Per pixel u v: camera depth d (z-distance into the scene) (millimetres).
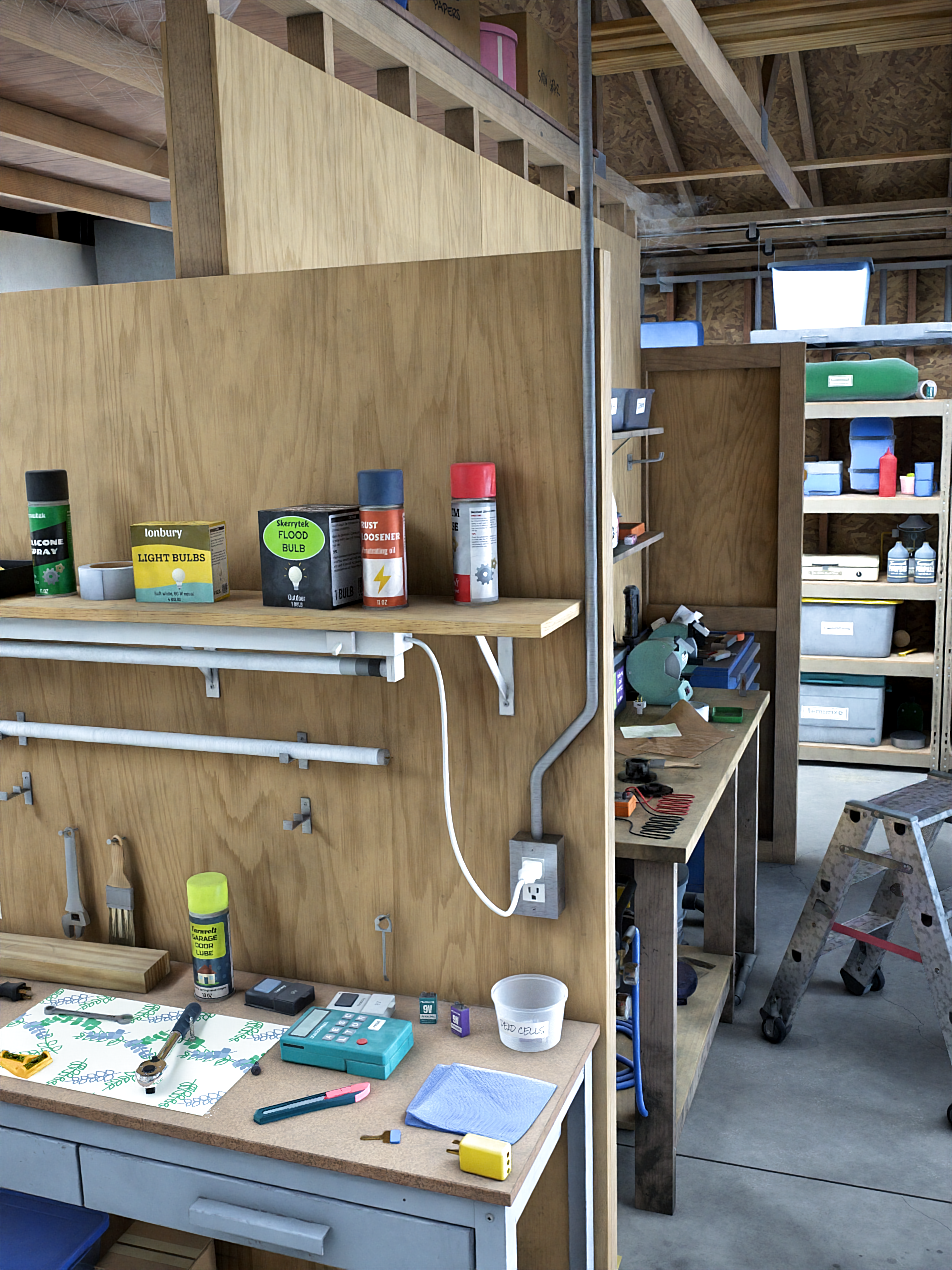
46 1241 2096
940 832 5245
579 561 1777
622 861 3864
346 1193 1586
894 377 5799
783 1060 3468
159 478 1995
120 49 2744
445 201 2812
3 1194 2225
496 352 1765
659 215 5319
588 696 1788
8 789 2220
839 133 5416
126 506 2027
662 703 3857
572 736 1804
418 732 1915
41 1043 1873
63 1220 2151
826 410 5915
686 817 2822
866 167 5682
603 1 4646
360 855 1990
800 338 5073
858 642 6097
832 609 6100
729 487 4797
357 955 2025
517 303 1742
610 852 1872
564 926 1887
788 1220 2786
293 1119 1656
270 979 2010
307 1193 1612
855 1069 3409
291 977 2078
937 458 6307
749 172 4644
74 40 2595
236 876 2081
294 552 1762
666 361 4756
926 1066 3412
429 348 1799
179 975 2094
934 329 4892
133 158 3800
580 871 1862
